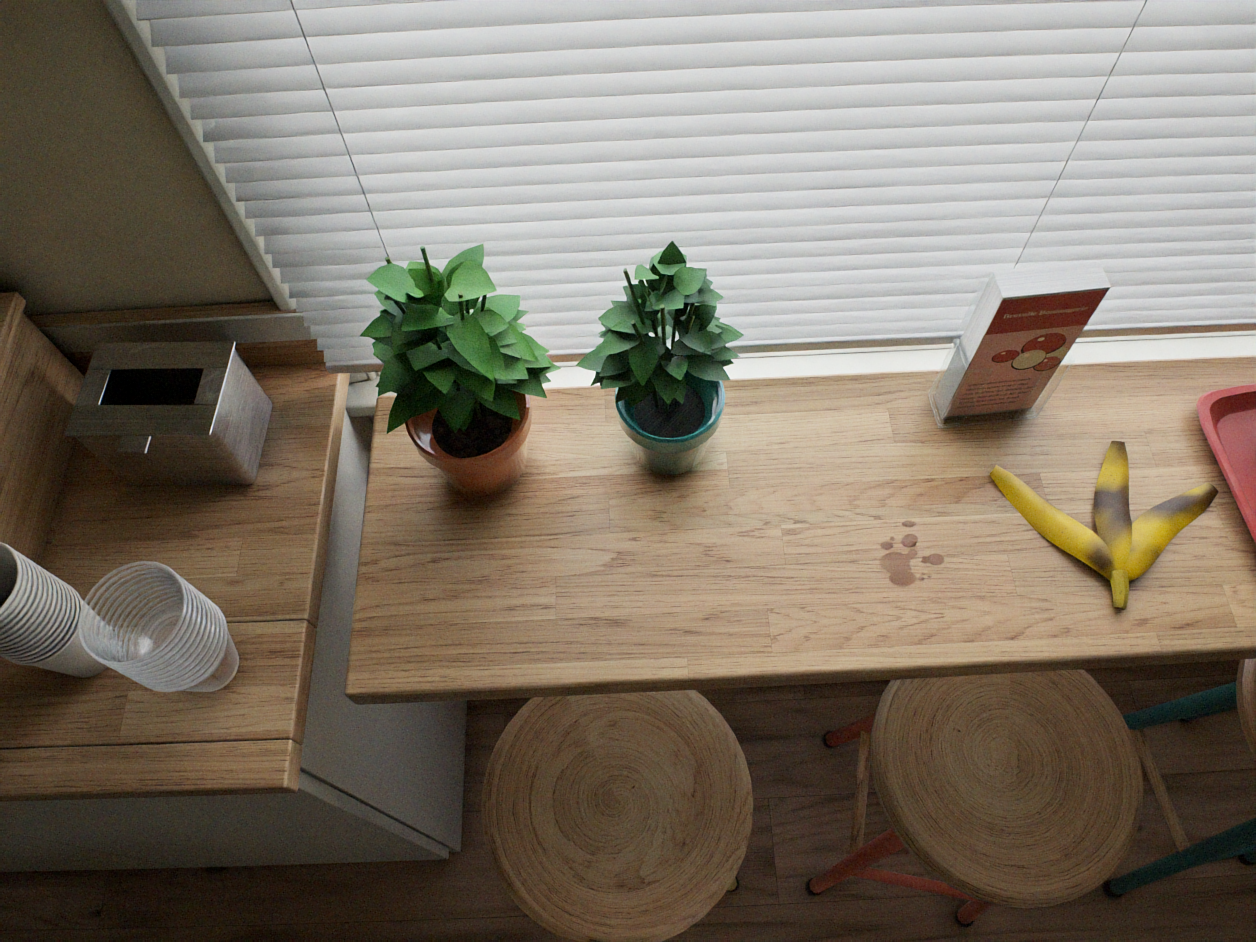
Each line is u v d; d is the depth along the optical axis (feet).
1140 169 2.658
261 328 3.337
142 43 2.313
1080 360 3.700
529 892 3.464
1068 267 2.747
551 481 3.237
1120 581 2.947
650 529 3.138
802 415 3.340
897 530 3.111
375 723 3.886
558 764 3.697
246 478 3.269
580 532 3.139
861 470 3.225
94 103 2.527
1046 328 2.864
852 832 4.680
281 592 3.114
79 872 5.437
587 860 3.521
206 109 2.345
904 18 2.213
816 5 2.149
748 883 5.329
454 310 2.788
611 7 2.150
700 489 3.206
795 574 3.045
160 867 5.107
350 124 2.409
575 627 2.977
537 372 2.883
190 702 2.938
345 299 3.051
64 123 2.581
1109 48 2.276
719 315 3.177
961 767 3.650
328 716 3.317
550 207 2.728
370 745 3.799
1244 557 3.028
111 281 3.182
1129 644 2.899
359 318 3.118
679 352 2.788
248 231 2.927
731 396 3.387
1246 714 3.727
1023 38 2.275
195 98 2.345
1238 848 4.201
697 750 3.706
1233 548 3.045
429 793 4.762
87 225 2.939
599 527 3.146
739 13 2.150
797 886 5.314
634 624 2.977
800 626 2.959
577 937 3.394
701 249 2.919
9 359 3.068
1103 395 3.348
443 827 5.035
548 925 3.419
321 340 3.244
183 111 2.507
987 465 3.221
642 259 2.920
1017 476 3.197
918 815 3.560
